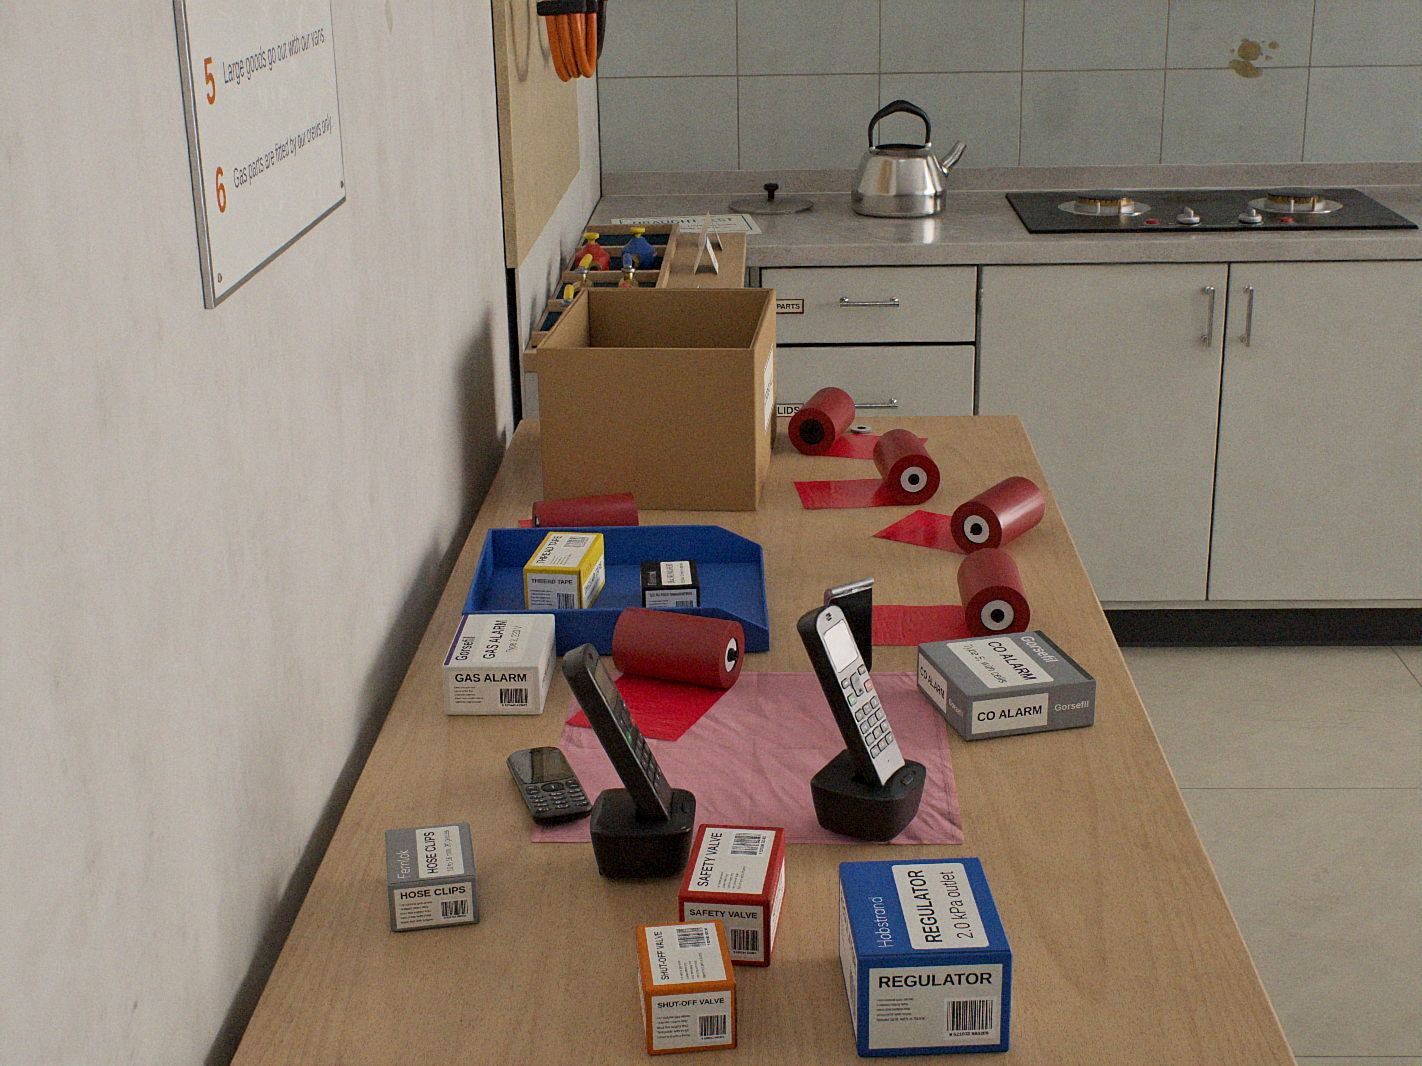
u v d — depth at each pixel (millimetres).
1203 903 1468
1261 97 4145
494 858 1554
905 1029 1282
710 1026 1292
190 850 1282
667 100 4183
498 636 1863
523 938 1438
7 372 985
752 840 1459
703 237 3497
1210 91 4144
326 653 1669
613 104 4189
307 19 1591
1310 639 3992
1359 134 4164
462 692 1805
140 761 1184
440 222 2245
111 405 1137
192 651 1290
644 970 1302
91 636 1102
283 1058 1300
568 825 1603
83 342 1092
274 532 1501
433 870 1455
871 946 1277
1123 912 1458
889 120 4183
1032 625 1998
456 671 1798
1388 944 2913
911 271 3707
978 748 1728
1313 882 3090
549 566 2002
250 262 1414
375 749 1748
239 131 1388
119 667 1148
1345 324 3715
